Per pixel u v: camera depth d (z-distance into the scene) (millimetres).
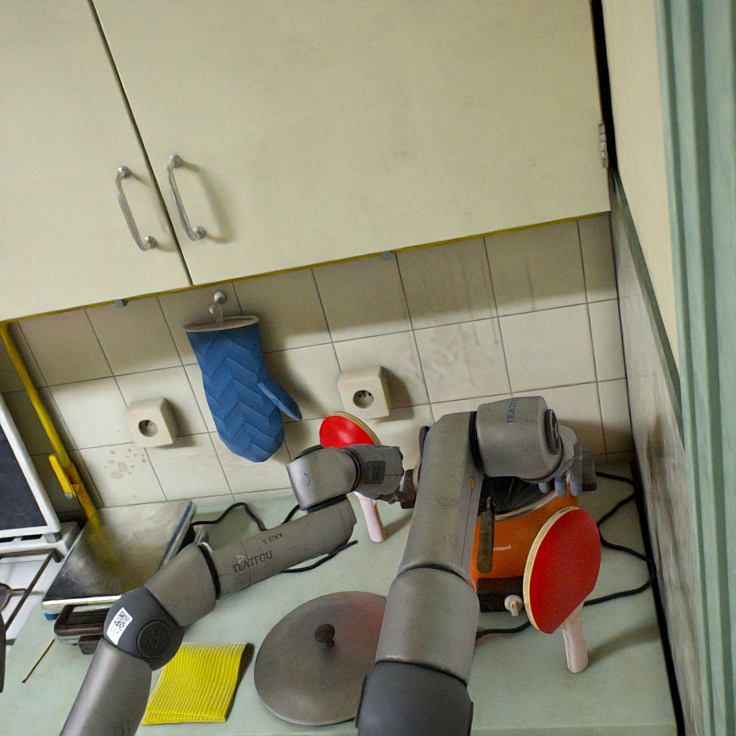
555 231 1385
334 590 1496
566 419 1559
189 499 1808
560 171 1038
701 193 341
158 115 1086
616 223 1207
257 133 1076
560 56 973
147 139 1104
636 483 1612
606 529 1450
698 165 336
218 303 1515
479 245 1418
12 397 1747
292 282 1509
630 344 1248
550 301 1448
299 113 1055
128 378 1674
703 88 322
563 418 1559
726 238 319
